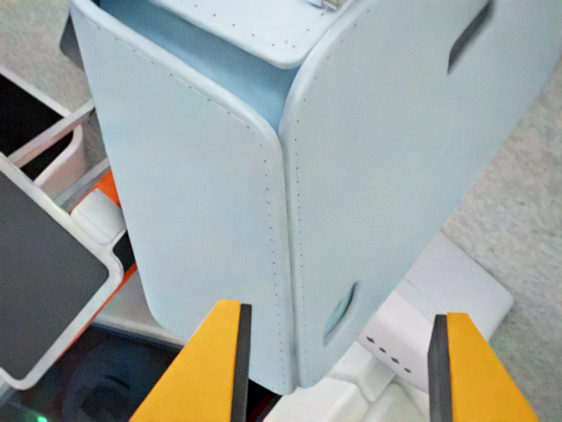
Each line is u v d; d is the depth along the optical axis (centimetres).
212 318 18.6
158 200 22.2
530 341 44.8
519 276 42.0
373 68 19.7
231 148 18.8
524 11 26.0
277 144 18.1
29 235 39.7
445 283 42.2
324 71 18.0
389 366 43.3
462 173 28.2
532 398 48.0
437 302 41.9
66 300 40.1
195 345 18.1
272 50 17.8
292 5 18.2
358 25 18.3
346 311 26.2
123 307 60.8
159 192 21.9
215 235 21.7
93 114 48.4
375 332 41.8
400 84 21.3
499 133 29.4
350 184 21.6
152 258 24.6
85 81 49.8
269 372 25.2
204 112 18.5
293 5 18.2
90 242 39.4
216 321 18.6
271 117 19.1
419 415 48.3
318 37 17.9
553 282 40.8
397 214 25.1
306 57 17.8
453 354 18.2
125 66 19.1
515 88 28.6
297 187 19.5
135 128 20.6
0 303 40.7
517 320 44.3
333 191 21.0
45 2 49.8
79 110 47.7
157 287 25.7
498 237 41.0
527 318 43.7
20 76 57.3
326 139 19.5
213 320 18.6
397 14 19.5
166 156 20.6
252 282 22.2
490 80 26.3
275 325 23.1
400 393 47.3
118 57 19.0
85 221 37.0
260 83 19.0
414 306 41.6
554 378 45.7
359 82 19.5
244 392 17.7
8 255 40.1
